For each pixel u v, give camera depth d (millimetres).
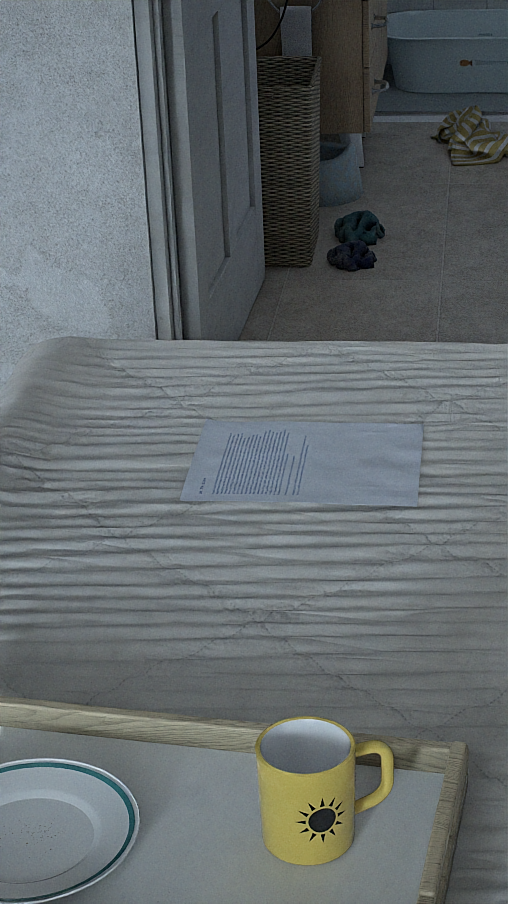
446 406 2214
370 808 1466
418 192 5174
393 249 4739
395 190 5200
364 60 4786
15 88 3398
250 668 1697
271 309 4382
